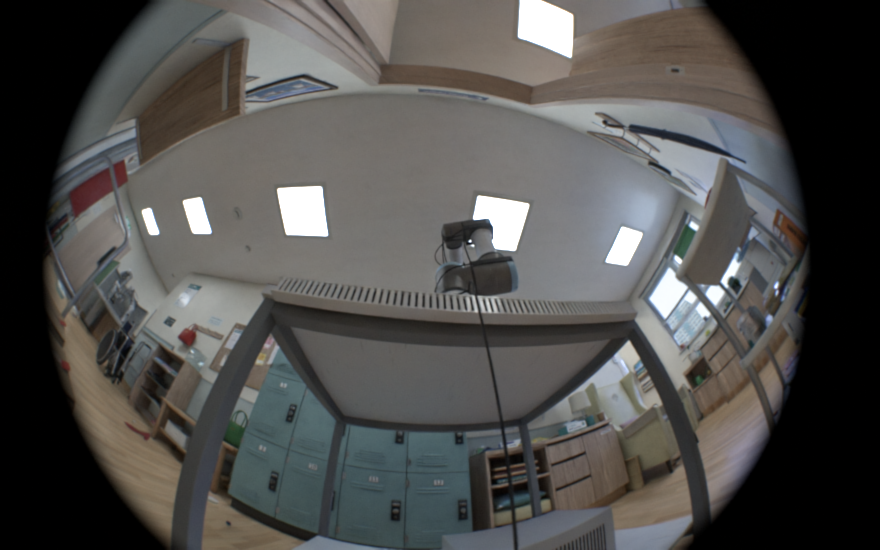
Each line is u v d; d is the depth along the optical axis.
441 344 0.383
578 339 0.396
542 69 1.219
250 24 0.163
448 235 0.728
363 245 2.305
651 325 2.218
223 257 2.388
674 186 1.518
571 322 0.390
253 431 0.869
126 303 1.406
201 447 0.113
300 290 0.355
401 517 0.647
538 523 0.227
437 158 1.784
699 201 1.182
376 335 0.370
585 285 2.641
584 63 0.710
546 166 1.767
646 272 2.466
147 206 1.672
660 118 0.357
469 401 0.659
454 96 1.381
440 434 1.122
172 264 2.473
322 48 0.421
